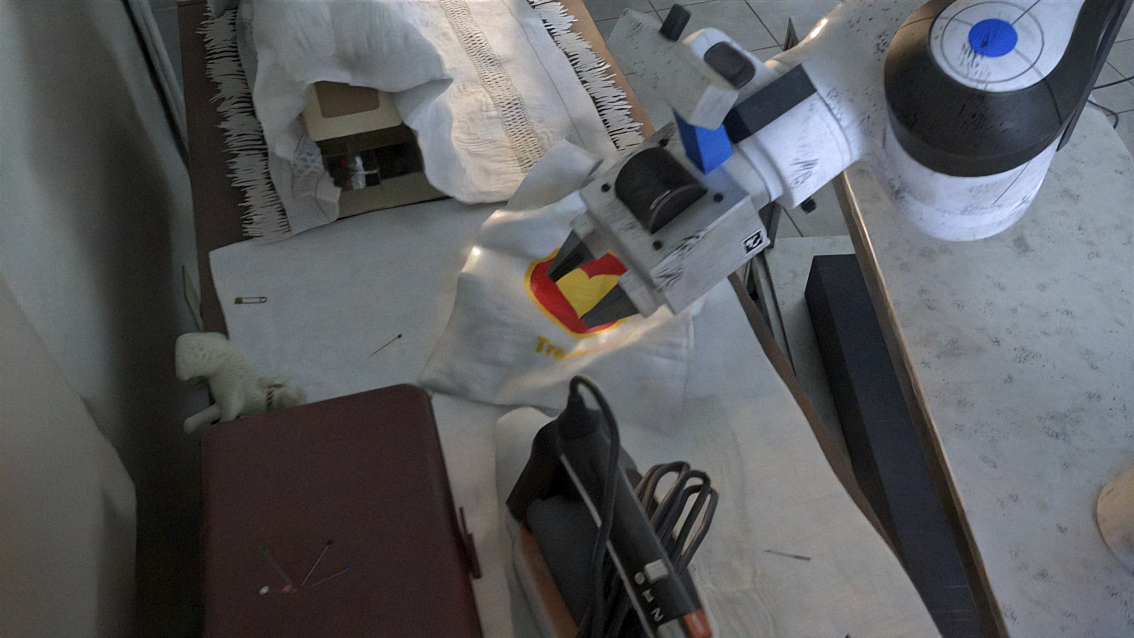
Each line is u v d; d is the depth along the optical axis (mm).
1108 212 1270
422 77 960
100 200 1131
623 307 642
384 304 1015
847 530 841
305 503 741
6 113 875
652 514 760
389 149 1179
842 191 1345
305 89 940
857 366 1590
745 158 632
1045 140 517
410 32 960
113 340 1048
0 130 849
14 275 800
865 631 783
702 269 639
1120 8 526
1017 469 1022
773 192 646
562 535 745
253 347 978
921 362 1114
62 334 886
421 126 1051
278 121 958
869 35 620
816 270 1740
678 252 615
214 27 1336
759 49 2601
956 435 1050
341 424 787
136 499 997
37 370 697
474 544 773
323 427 785
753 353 968
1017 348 1126
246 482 753
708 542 830
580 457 710
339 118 1039
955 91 510
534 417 883
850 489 870
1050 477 1015
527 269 1029
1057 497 1000
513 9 1355
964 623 1309
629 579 653
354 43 948
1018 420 1062
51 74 1050
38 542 629
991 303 1171
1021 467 1023
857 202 1287
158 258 1374
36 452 660
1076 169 1325
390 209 1107
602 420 755
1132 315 1157
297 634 674
